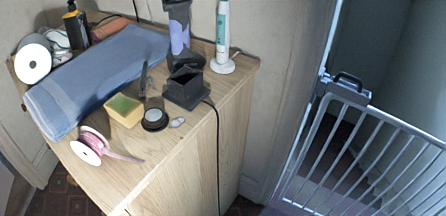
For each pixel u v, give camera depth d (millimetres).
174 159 442
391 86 2789
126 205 327
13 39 751
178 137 421
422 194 982
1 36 663
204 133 519
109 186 332
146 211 414
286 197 1171
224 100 513
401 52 2698
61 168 1166
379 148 2346
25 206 901
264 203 1120
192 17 700
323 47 535
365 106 569
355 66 4614
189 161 505
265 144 862
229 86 536
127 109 418
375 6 3647
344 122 5476
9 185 939
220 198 884
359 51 4374
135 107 421
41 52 486
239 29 638
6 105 763
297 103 663
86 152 331
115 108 421
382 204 1292
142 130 427
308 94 625
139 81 536
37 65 493
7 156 801
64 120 401
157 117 427
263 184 993
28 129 940
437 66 1358
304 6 480
